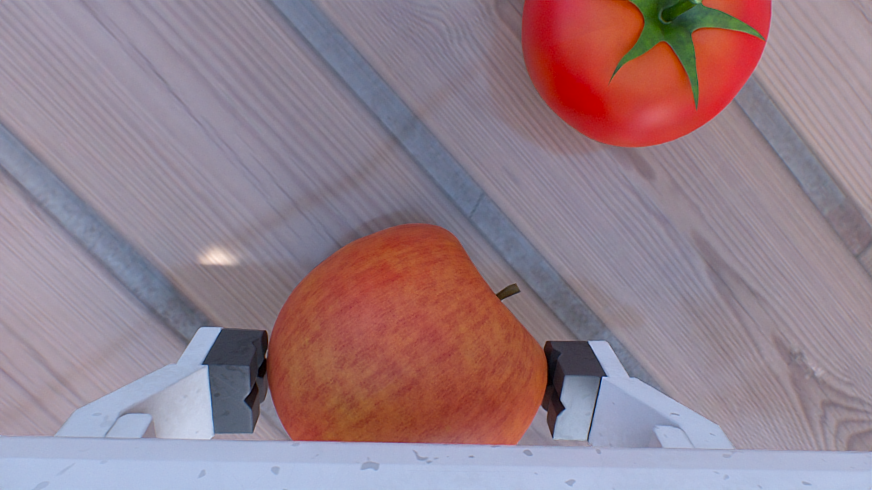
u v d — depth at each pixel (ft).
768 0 0.421
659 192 0.575
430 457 0.279
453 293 0.378
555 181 0.563
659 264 0.584
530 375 0.391
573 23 0.415
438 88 0.541
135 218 0.527
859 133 0.589
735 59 0.422
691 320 0.594
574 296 0.579
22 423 0.538
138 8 0.507
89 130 0.515
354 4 0.525
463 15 0.536
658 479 0.276
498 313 0.388
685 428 0.352
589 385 0.408
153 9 0.509
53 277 0.526
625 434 0.394
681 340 0.596
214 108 0.523
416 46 0.535
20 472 0.249
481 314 0.378
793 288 0.602
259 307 0.548
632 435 0.389
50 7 0.500
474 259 0.564
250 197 0.536
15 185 0.514
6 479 0.245
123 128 0.517
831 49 0.576
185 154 0.525
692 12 0.415
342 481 0.259
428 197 0.552
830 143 0.587
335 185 0.542
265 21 0.519
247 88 0.524
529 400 0.393
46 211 0.519
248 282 0.544
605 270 0.579
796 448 0.624
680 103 0.425
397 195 0.549
